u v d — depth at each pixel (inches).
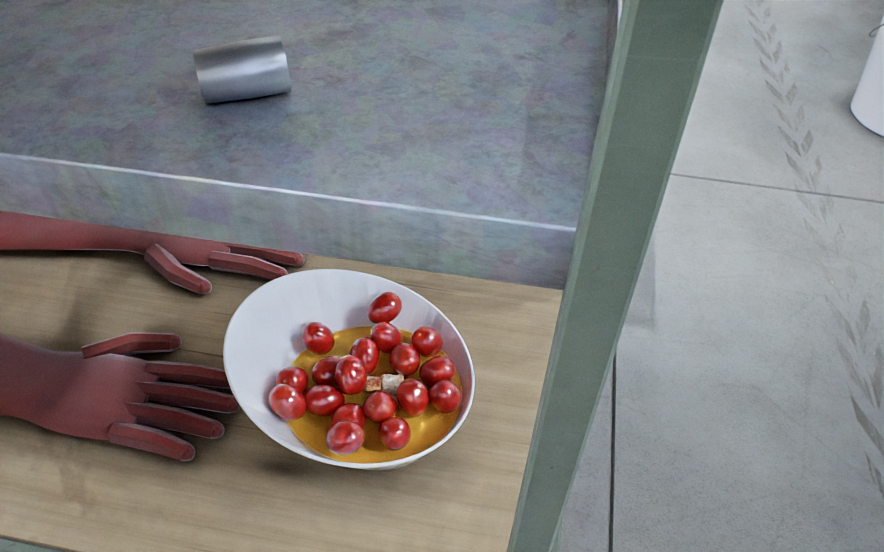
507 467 24.49
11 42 17.34
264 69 14.99
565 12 19.10
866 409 39.62
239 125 15.06
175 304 29.22
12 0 18.93
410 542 22.57
